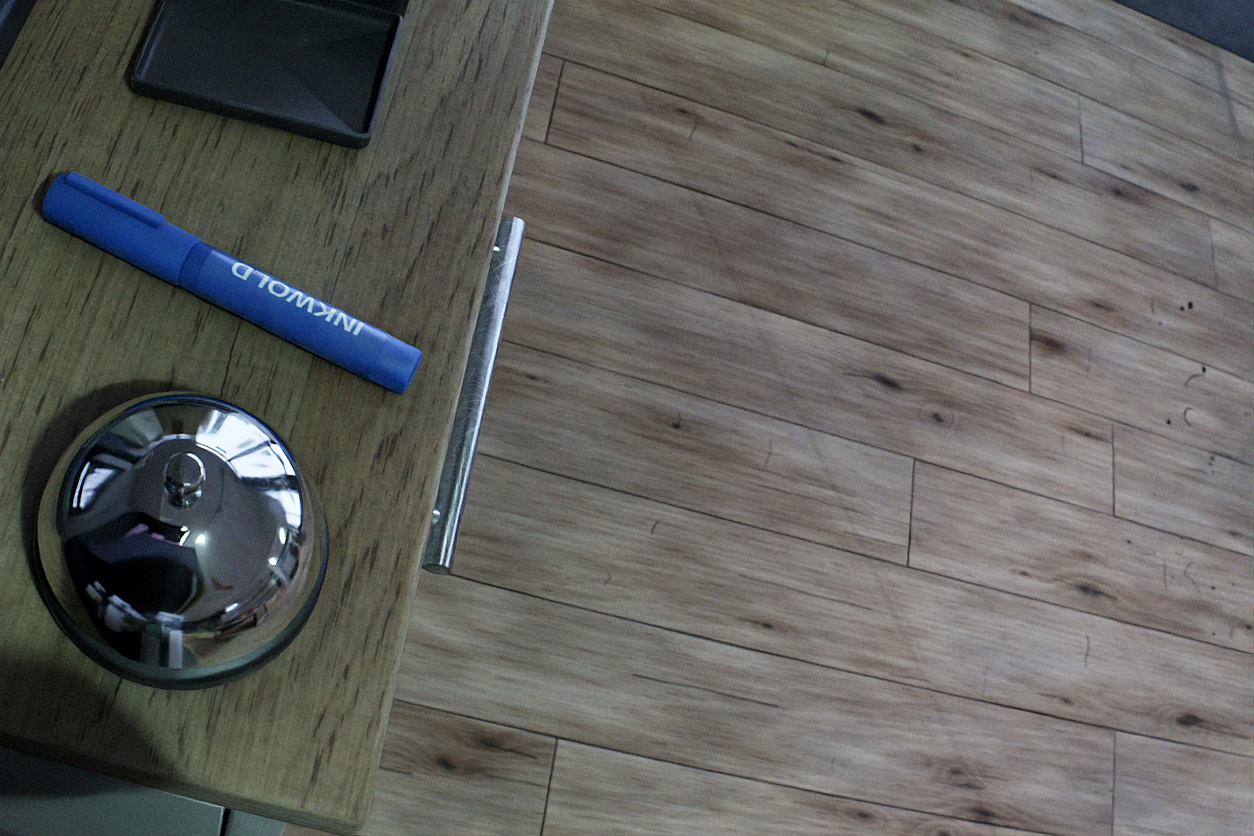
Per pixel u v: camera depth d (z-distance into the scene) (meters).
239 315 0.416
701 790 1.344
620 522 1.442
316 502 0.377
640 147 1.662
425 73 0.485
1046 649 1.538
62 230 0.416
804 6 1.860
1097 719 1.519
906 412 1.617
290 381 0.420
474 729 1.301
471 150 0.477
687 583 1.436
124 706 0.363
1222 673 1.603
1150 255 1.870
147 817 0.436
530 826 1.277
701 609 1.428
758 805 1.355
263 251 0.435
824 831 1.363
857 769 1.404
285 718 0.376
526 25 0.509
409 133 0.472
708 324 1.582
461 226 0.462
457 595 1.353
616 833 1.299
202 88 0.451
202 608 0.343
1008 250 1.782
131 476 0.342
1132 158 1.947
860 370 1.622
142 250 0.407
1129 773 1.502
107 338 0.406
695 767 1.353
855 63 1.842
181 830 0.447
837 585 1.490
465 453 0.559
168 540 0.338
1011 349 1.710
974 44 1.940
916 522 1.556
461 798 1.268
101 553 0.338
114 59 0.448
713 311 1.592
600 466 1.463
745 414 1.546
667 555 1.443
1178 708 1.561
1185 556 1.661
